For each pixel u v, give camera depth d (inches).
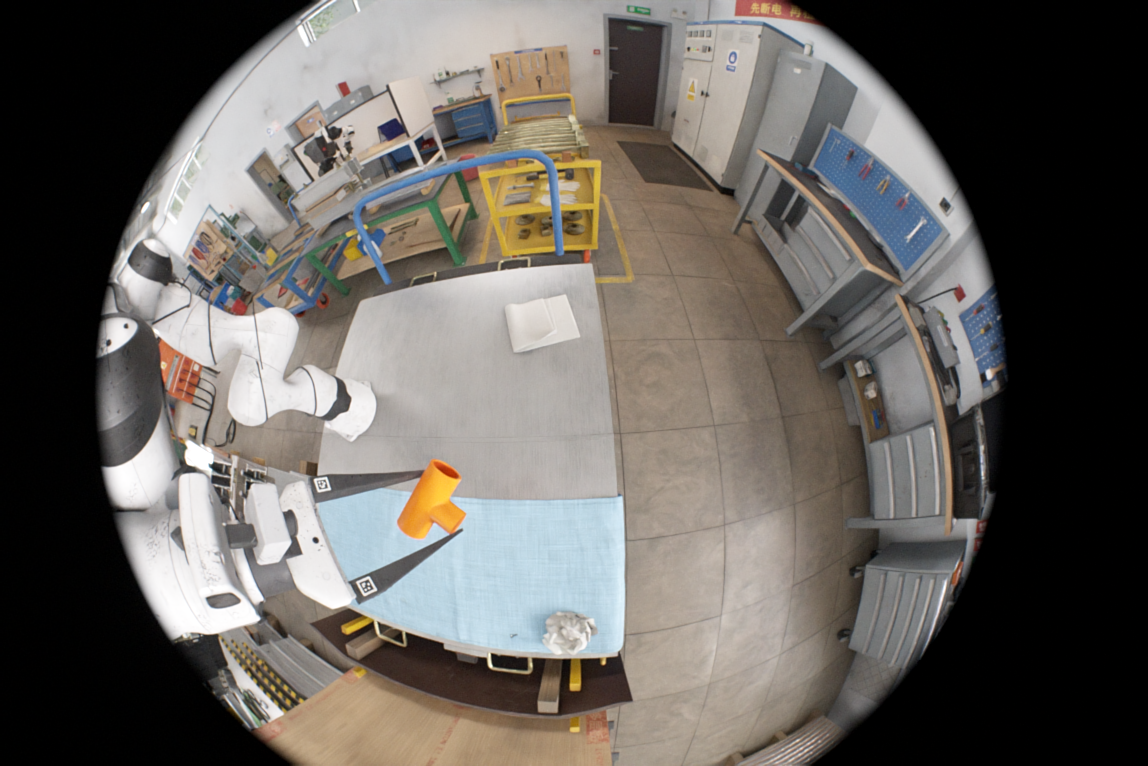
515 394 23.48
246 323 9.80
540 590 17.19
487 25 40.71
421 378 25.06
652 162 84.10
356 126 66.29
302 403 15.69
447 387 24.39
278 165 74.32
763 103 30.38
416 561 7.05
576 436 21.65
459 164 20.05
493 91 87.17
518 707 11.63
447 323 27.24
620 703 10.73
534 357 24.64
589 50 60.62
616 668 15.94
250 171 63.07
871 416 31.49
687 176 78.58
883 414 30.76
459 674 15.60
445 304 28.34
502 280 28.74
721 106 44.80
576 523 19.07
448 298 28.65
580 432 21.74
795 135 27.86
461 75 72.25
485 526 19.50
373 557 18.64
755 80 23.52
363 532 19.61
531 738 10.23
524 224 59.07
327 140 45.15
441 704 13.70
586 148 32.07
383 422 23.71
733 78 29.88
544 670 16.45
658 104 92.72
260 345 10.99
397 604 16.84
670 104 89.08
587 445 21.30
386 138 76.46
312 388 16.33
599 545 18.10
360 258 65.04
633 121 110.88
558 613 16.22
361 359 27.01
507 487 20.61
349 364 27.02
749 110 35.58
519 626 16.03
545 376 23.84
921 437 13.46
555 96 38.93
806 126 22.25
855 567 24.02
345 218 49.52
